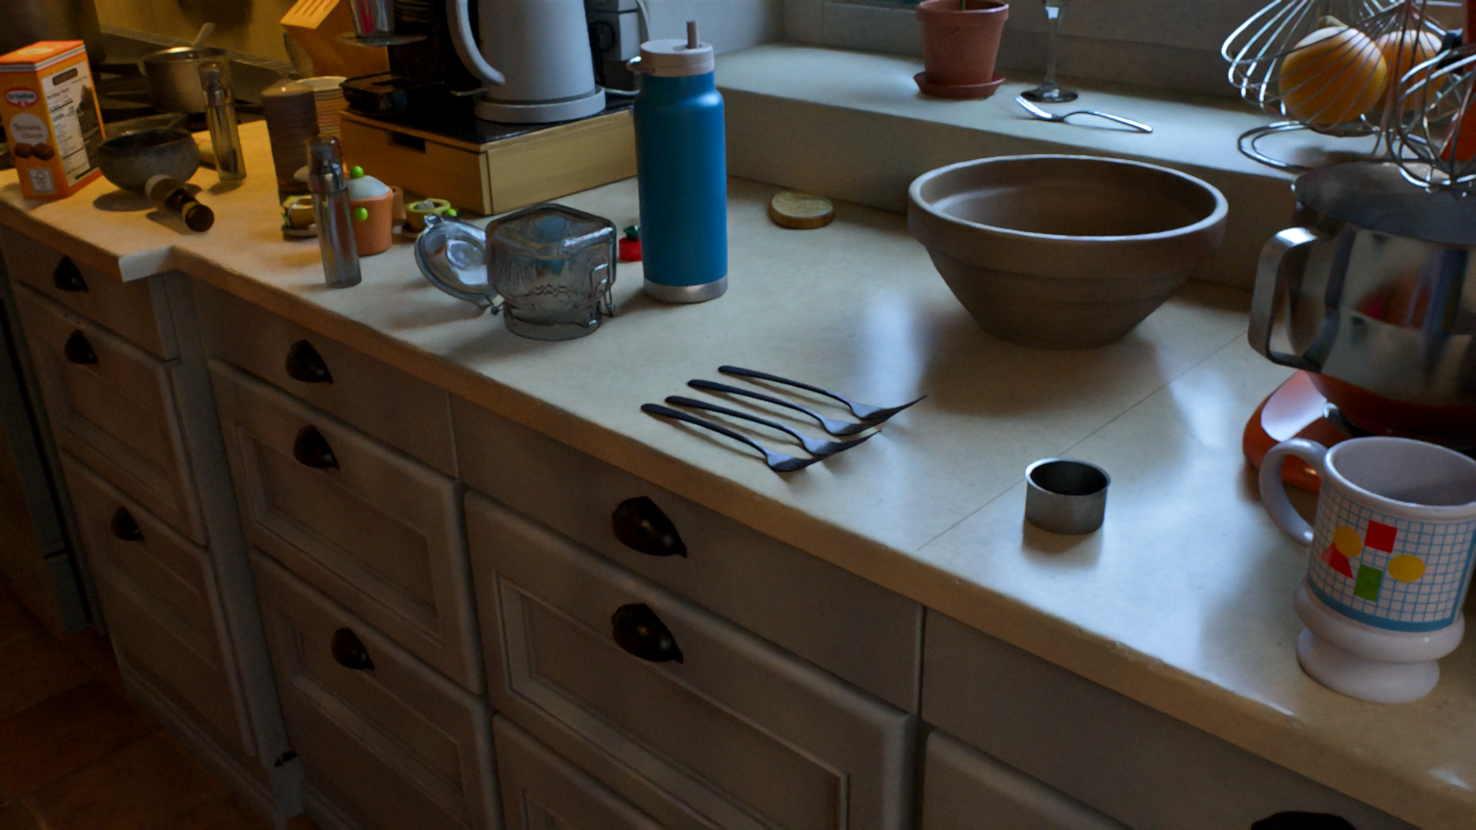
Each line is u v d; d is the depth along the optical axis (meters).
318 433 1.457
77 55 1.779
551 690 1.317
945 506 0.928
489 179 1.590
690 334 1.239
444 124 1.655
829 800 1.063
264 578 1.726
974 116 1.511
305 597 1.649
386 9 1.654
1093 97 1.588
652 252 1.301
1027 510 0.906
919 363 1.162
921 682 0.938
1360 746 0.688
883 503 0.934
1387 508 0.665
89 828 1.936
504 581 1.283
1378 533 0.675
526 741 1.370
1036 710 0.861
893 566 0.880
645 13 1.734
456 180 1.618
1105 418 1.051
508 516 1.243
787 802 1.105
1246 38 1.518
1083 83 1.666
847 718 0.984
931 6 1.635
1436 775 0.665
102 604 2.132
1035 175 1.313
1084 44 1.679
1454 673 0.740
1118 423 1.043
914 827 1.017
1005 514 0.916
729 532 1.024
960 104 1.571
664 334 1.241
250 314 1.504
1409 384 0.848
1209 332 1.212
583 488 1.146
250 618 1.790
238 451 1.644
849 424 1.048
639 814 1.264
